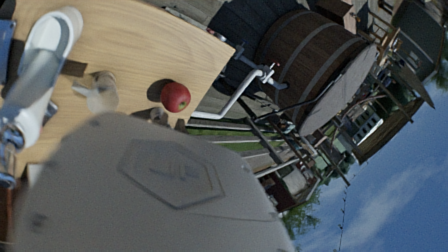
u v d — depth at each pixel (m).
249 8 1.030
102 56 0.200
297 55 1.120
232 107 2.079
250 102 2.210
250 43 1.363
